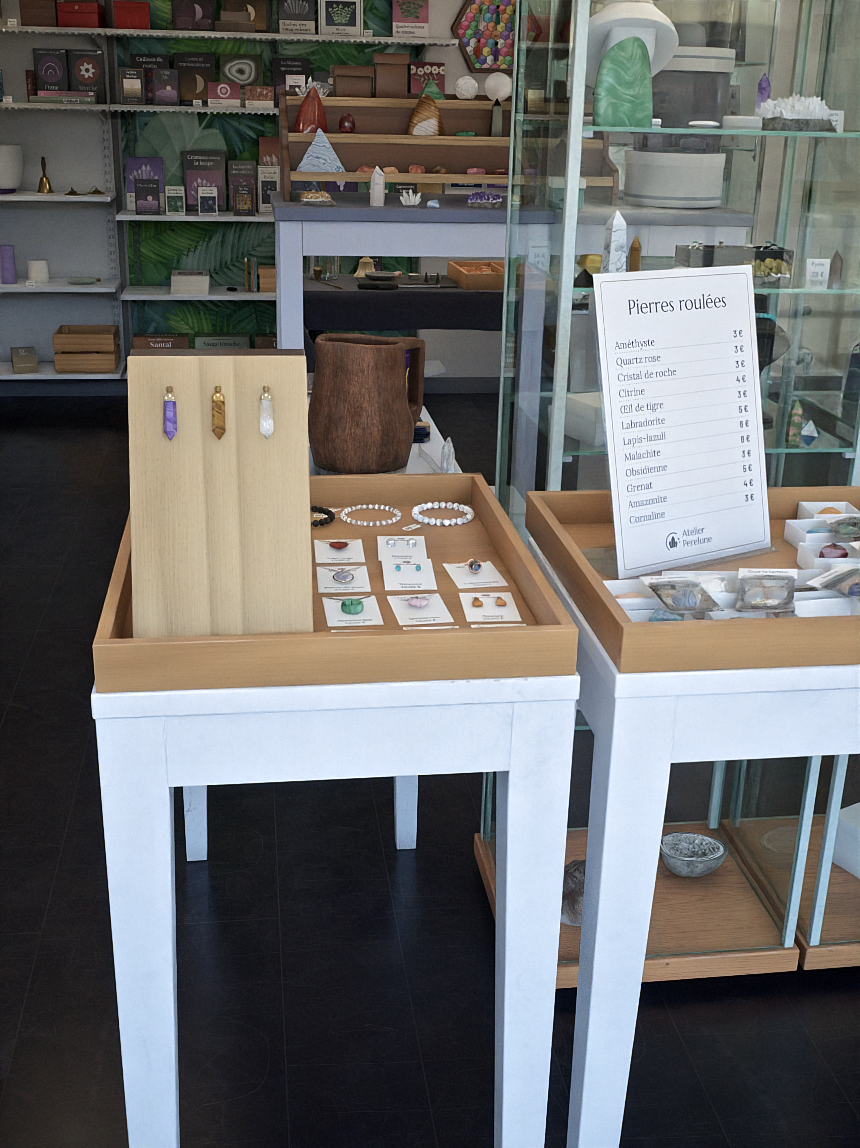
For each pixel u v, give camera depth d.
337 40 4.870
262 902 2.070
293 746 1.051
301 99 3.012
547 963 1.163
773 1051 1.771
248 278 5.410
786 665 1.090
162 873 1.075
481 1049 1.761
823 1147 1.607
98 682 1.008
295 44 5.116
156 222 5.279
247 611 1.069
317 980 1.891
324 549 1.325
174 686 1.018
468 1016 1.824
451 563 1.288
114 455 4.589
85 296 5.343
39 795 2.366
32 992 1.848
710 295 1.293
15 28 4.695
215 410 1.062
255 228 5.343
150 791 1.046
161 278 5.360
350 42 5.018
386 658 1.035
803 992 1.891
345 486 1.457
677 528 1.292
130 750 1.031
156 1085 1.150
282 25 5.046
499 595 1.214
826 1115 1.659
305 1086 1.687
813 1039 1.795
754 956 1.878
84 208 5.221
